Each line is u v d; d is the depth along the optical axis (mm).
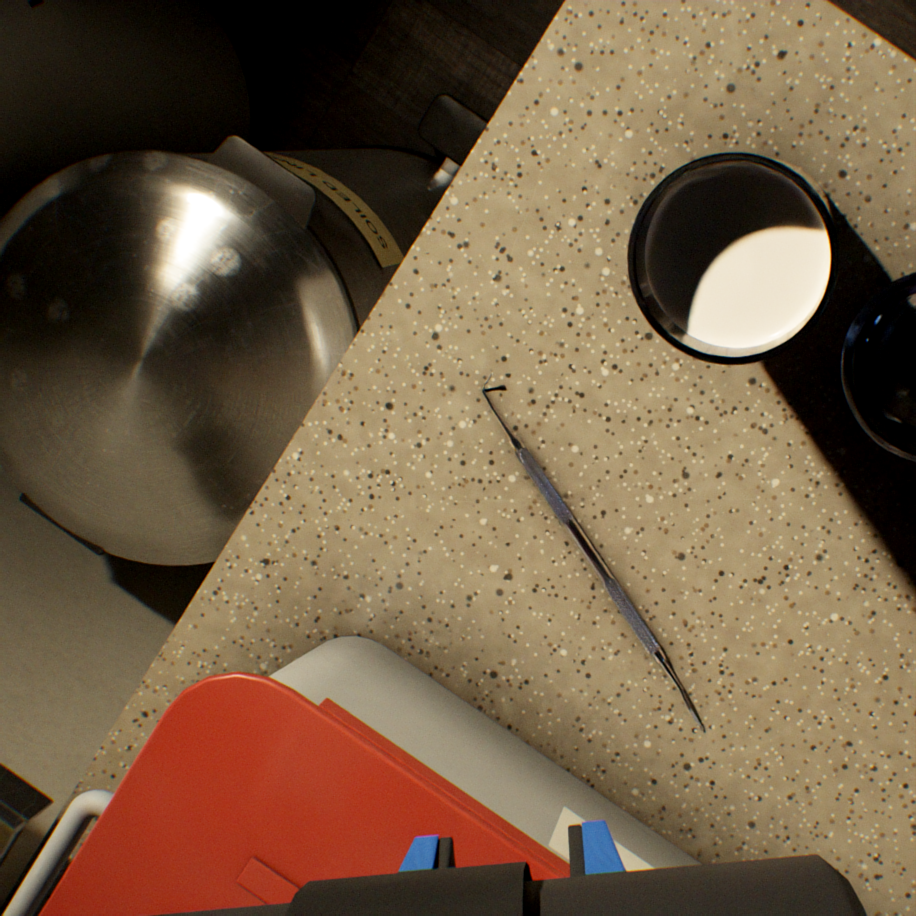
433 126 1478
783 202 475
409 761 541
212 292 1012
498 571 641
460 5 1494
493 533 638
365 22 1512
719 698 637
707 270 483
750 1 579
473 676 653
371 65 1520
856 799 637
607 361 616
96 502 1063
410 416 634
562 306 614
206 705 542
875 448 606
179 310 1013
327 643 643
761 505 618
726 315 485
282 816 546
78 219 1023
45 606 1135
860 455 607
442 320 623
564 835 591
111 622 1169
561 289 613
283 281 1012
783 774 640
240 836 550
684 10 583
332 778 540
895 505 609
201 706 542
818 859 96
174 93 1353
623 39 589
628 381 616
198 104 1401
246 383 1021
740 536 622
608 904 90
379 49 1515
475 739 622
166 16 1389
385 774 536
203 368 1019
